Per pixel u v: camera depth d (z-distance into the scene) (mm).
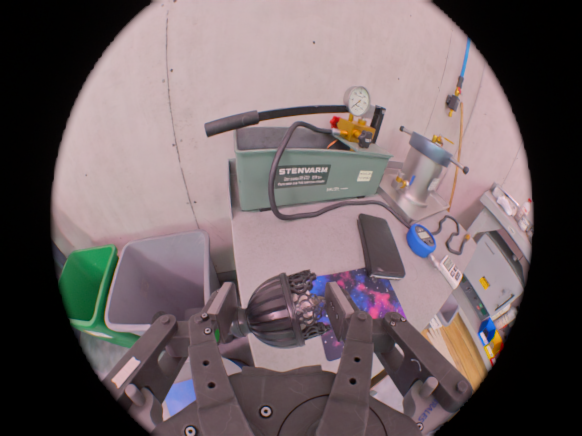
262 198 340
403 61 387
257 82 354
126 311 292
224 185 523
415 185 483
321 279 265
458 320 623
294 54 327
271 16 239
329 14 257
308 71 370
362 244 326
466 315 515
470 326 466
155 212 467
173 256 489
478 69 400
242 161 272
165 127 328
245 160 273
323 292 248
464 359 424
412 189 497
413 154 462
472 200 867
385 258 283
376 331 65
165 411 206
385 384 529
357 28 294
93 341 333
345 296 99
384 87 455
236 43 265
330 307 99
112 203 358
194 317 63
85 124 173
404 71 417
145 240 407
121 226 423
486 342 335
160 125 318
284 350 181
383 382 539
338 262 298
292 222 359
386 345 62
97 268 352
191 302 693
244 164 277
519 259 391
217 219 600
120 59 146
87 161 232
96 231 367
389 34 309
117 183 336
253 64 317
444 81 467
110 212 369
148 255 441
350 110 335
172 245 462
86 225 325
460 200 989
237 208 369
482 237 493
